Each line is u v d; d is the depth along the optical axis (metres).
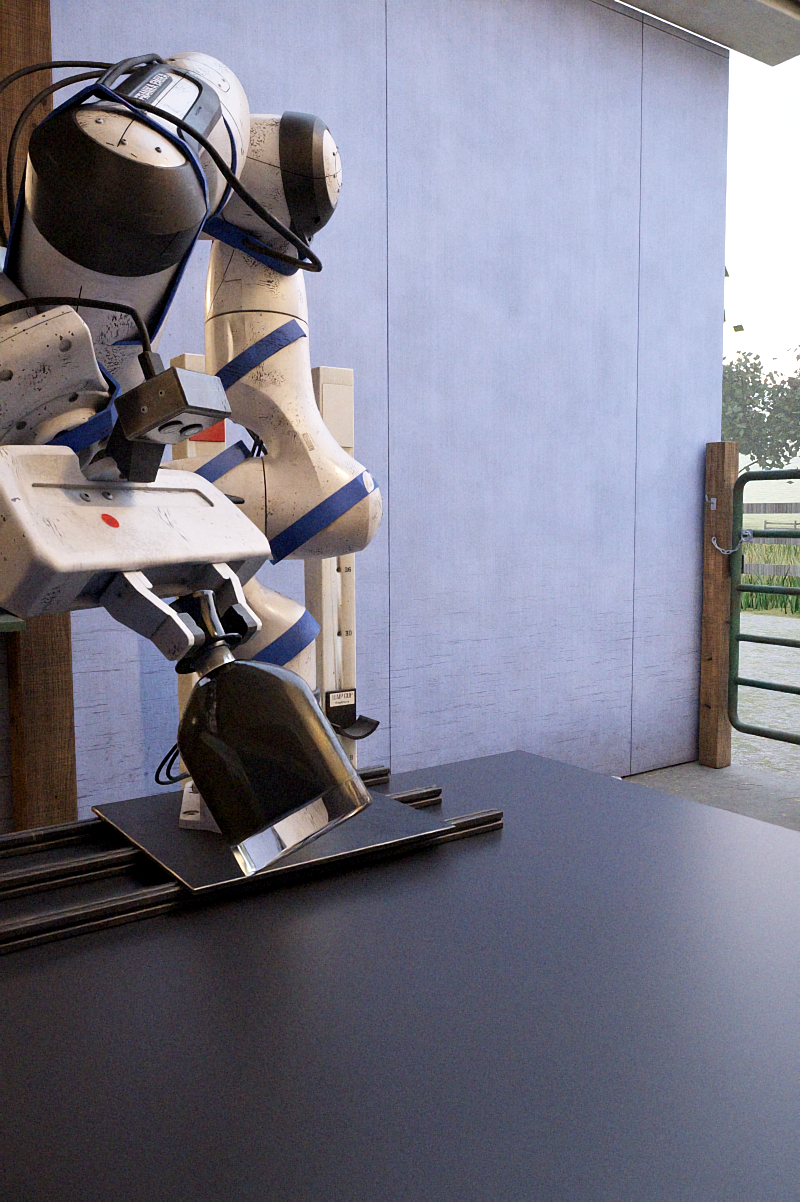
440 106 3.226
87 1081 0.589
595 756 3.878
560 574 3.695
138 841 0.949
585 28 3.568
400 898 0.871
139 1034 0.643
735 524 3.986
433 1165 0.512
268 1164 0.513
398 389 3.213
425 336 3.260
